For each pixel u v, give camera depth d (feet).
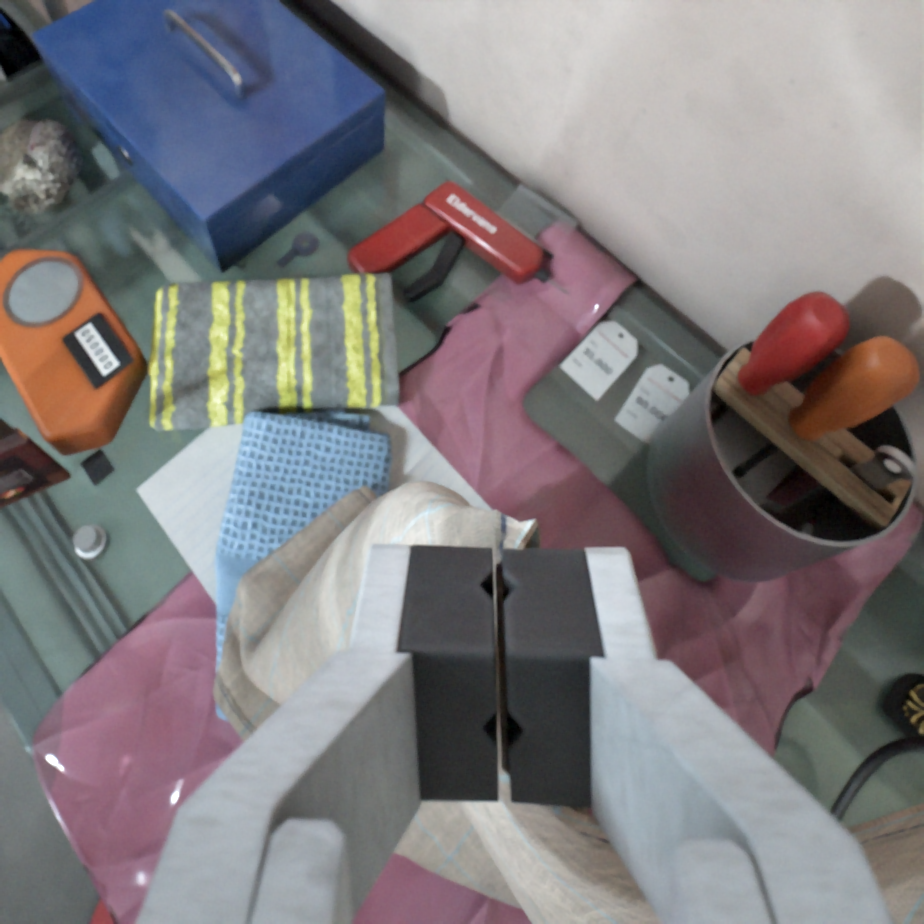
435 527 0.440
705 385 1.597
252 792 0.211
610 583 0.282
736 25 1.470
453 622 0.269
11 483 1.687
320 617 0.902
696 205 1.828
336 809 0.228
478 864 1.376
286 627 1.174
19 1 6.673
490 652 0.257
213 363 1.873
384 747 0.247
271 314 1.940
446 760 0.266
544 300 2.108
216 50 2.221
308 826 0.202
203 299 1.938
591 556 0.296
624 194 2.005
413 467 1.843
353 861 0.237
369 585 0.286
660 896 0.233
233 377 1.863
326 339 1.910
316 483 1.750
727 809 0.202
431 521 0.452
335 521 1.678
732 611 1.696
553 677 0.256
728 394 1.545
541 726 0.260
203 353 1.881
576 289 2.092
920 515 1.801
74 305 1.897
